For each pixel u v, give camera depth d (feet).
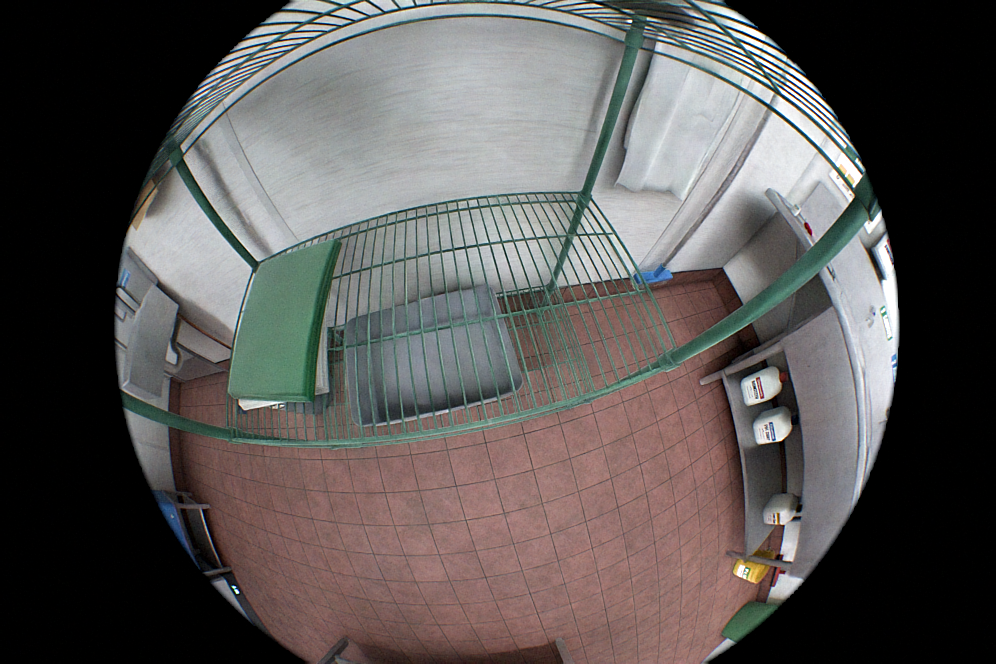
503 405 3.081
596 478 2.704
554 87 0.962
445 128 1.127
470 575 2.007
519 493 2.600
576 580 1.987
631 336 3.621
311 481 2.292
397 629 1.255
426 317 2.461
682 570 1.827
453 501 2.497
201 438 1.838
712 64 0.443
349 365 1.919
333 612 1.105
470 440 2.861
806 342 1.225
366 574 1.762
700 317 3.915
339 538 1.973
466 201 1.561
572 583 1.963
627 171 1.562
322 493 2.250
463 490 2.573
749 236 2.915
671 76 0.681
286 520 1.850
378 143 1.069
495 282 2.870
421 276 2.418
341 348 1.072
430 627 1.406
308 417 2.706
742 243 3.131
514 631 1.484
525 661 1.034
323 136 0.849
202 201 0.492
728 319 0.749
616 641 1.150
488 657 1.092
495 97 0.995
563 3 0.378
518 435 2.927
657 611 1.420
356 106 0.782
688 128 1.055
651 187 1.717
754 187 1.732
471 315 2.683
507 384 2.403
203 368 2.214
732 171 1.427
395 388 2.296
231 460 1.968
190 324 1.198
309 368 0.881
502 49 0.692
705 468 2.684
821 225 1.164
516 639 1.379
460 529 2.329
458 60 0.719
